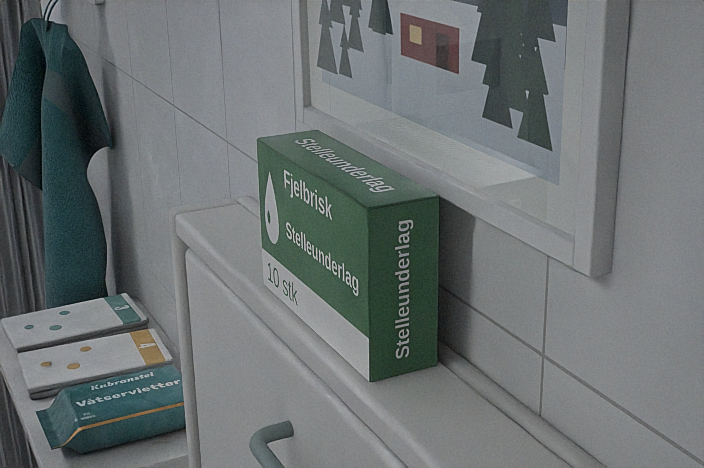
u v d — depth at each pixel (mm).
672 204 556
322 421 817
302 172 787
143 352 1497
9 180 1978
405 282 728
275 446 932
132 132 1584
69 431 1271
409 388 734
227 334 1005
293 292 847
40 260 2056
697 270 547
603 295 622
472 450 658
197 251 1031
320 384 818
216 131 1222
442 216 779
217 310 1022
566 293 655
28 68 1659
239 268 945
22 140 1657
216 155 1237
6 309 2019
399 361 747
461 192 717
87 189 1692
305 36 918
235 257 970
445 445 664
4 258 2010
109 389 1334
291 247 834
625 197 589
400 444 683
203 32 1203
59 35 1592
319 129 915
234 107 1152
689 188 542
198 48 1230
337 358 778
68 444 1264
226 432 1066
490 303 738
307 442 856
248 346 953
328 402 801
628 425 621
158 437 1324
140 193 1603
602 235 599
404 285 729
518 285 702
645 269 584
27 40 1659
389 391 730
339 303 766
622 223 595
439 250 792
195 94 1270
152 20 1383
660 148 557
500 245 714
